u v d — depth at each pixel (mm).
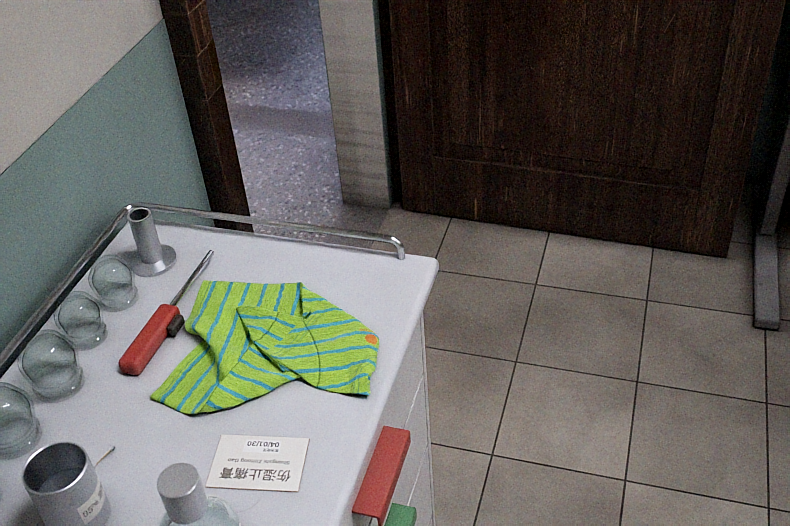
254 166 3045
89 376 1084
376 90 2544
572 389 2212
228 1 4067
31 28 1111
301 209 2844
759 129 2665
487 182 2627
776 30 2083
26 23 1101
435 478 2041
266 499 934
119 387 1068
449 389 2239
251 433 1002
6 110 1088
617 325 2368
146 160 1406
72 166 1226
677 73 2233
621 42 2228
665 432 2096
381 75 2535
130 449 996
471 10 2301
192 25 1397
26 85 1117
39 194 1167
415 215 2782
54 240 1211
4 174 1098
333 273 1198
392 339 1098
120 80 1308
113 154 1317
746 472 1998
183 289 1171
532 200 2617
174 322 1120
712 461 2026
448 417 2172
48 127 1169
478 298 2481
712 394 2172
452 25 2345
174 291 1192
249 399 1036
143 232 1189
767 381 2191
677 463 2028
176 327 1118
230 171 1596
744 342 2293
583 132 2425
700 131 2321
